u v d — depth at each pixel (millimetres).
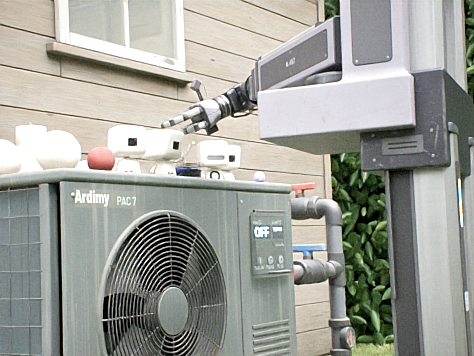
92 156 2020
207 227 2230
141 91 3052
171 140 2205
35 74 2648
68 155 1923
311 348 3909
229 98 2184
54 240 1855
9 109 2553
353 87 1493
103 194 1917
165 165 2217
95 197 1895
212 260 2248
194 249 2230
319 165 4096
